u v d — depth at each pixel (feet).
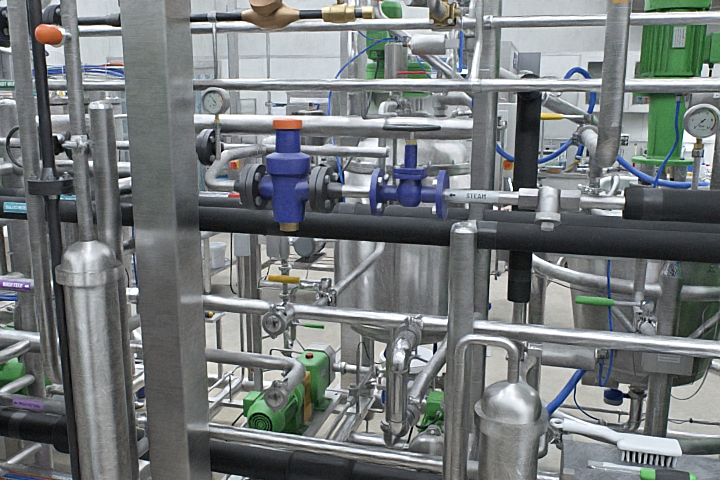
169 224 5.440
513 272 6.429
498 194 4.785
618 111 4.012
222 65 29.786
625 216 4.549
